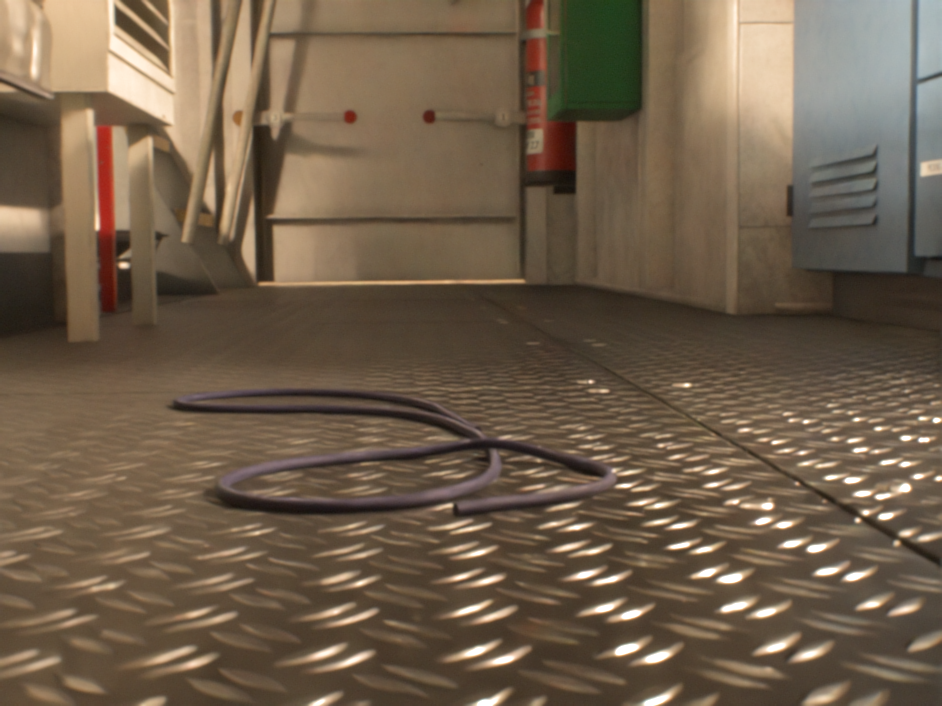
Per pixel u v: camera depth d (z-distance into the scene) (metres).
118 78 1.631
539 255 4.214
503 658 0.346
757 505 0.544
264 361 1.306
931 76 1.532
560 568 0.443
